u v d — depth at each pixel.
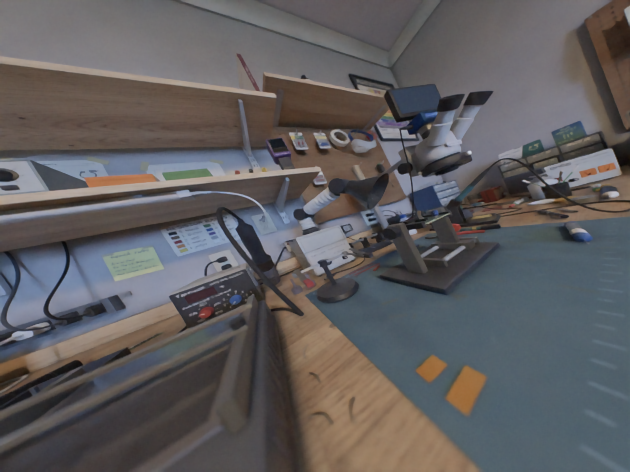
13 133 0.356
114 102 0.355
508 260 0.221
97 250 0.434
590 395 0.079
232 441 0.069
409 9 0.933
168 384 0.113
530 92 0.804
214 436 0.073
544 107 0.793
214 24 0.683
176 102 0.394
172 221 0.512
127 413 0.098
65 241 0.413
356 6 0.849
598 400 0.077
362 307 0.214
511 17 0.753
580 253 0.190
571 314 0.121
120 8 0.548
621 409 0.072
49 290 0.389
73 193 0.246
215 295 0.314
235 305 0.326
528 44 0.751
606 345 0.096
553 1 0.665
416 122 0.342
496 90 0.884
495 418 0.081
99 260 0.432
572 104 0.734
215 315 0.308
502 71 0.841
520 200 0.562
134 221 0.412
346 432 0.094
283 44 0.825
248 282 0.345
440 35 0.953
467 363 0.109
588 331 0.107
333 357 0.149
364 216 0.860
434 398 0.096
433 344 0.131
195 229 0.534
